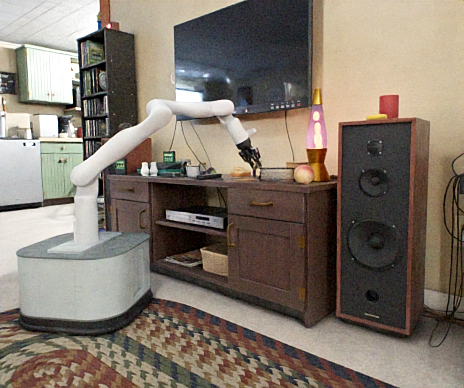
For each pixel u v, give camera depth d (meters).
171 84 2.655
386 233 1.397
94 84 2.884
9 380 1.156
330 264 1.591
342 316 1.502
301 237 1.442
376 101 1.718
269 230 1.543
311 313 1.487
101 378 1.159
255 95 2.010
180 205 2.254
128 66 2.852
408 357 1.263
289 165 1.761
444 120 1.542
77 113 5.861
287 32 1.853
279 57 1.894
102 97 2.979
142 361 1.252
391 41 1.656
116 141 1.558
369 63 1.726
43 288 1.444
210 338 1.401
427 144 1.453
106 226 2.719
